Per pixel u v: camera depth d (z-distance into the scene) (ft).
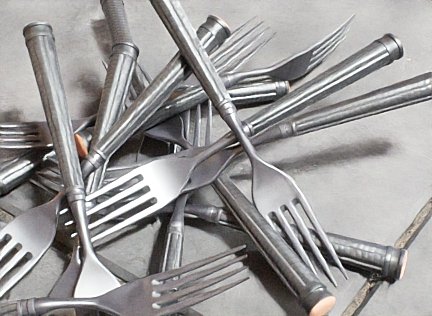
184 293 1.103
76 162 1.205
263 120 1.253
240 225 1.249
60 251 1.311
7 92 1.594
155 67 1.631
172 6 1.240
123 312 1.107
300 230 1.221
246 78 1.455
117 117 1.294
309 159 1.414
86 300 1.116
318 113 1.218
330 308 1.147
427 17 1.704
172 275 1.136
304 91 1.269
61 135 1.213
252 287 1.219
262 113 1.255
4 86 1.609
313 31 1.692
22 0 1.834
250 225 1.205
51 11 1.797
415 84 1.199
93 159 1.220
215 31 1.271
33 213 1.231
